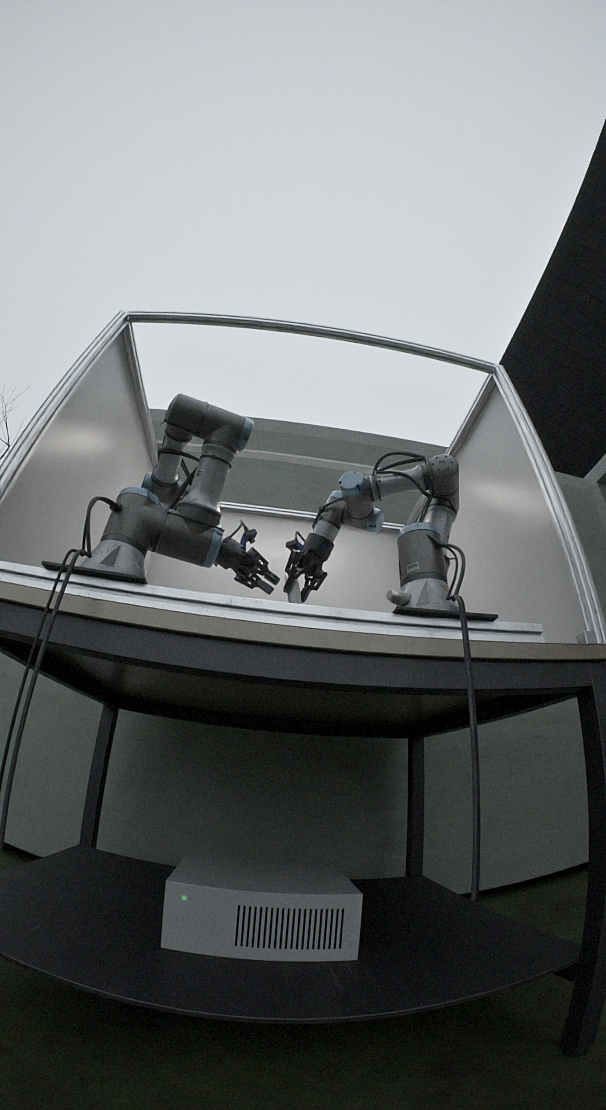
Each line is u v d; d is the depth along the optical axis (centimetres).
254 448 226.5
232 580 160.0
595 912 33.6
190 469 212.5
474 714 43.6
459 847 124.2
